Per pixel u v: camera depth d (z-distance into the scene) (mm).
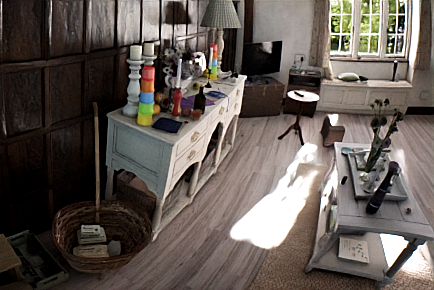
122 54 1585
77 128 1331
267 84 2622
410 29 1107
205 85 1793
